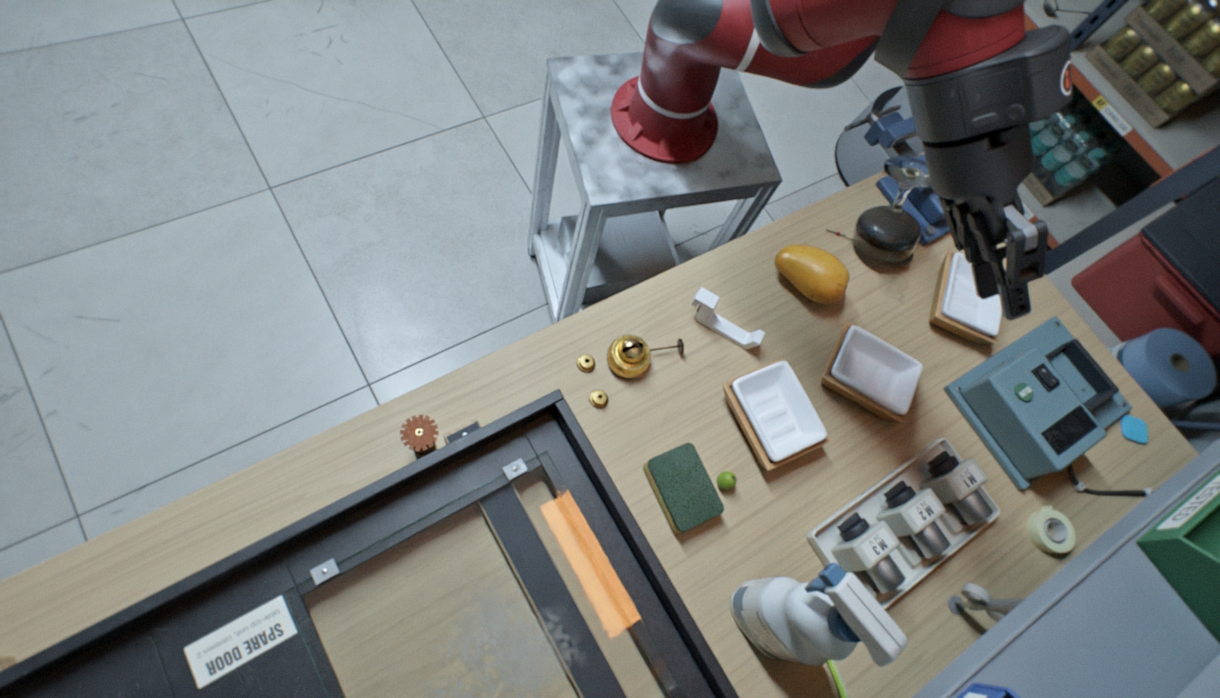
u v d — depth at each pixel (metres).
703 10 0.897
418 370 1.737
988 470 0.917
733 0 0.885
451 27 2.183
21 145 1.764
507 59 2.177
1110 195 2.307
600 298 1.724
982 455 0.925
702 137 1.254
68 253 1.682
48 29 1.904
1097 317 1.581
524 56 2.195
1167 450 0.985
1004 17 0.458
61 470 1.503
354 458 0.768
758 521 0.830
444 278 1.848
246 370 1.655
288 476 0.747
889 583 0.778
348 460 0.766
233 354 1.664
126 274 1.689
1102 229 1.016
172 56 1.947
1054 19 1.975
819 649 0.630
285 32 2.053
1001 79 0.470
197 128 1.876
